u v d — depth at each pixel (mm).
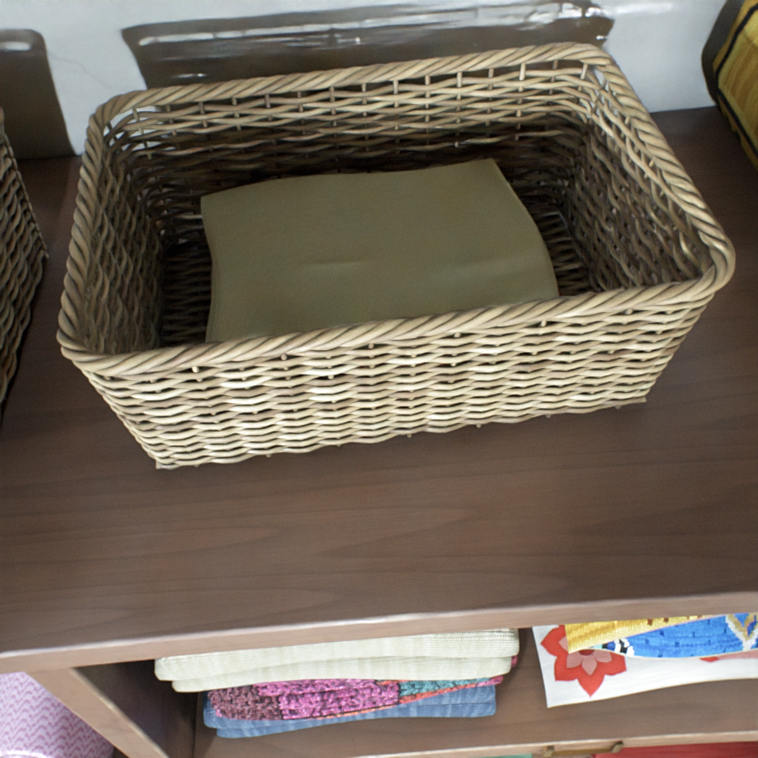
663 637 644
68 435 504
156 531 458
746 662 729
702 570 431
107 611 429
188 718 745
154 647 425
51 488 480
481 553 441
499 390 450
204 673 557
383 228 509
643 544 441
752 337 533
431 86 541
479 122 569
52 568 446
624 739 747
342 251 497
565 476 470
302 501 466
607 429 490
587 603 422
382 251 496
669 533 445
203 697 716
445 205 523
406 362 408
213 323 474
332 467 481
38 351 551
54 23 604
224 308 472
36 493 478
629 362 447
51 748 679
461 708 739
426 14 617
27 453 497
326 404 437
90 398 522
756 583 425
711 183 635
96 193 466
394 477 474
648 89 684
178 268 589
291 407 431
